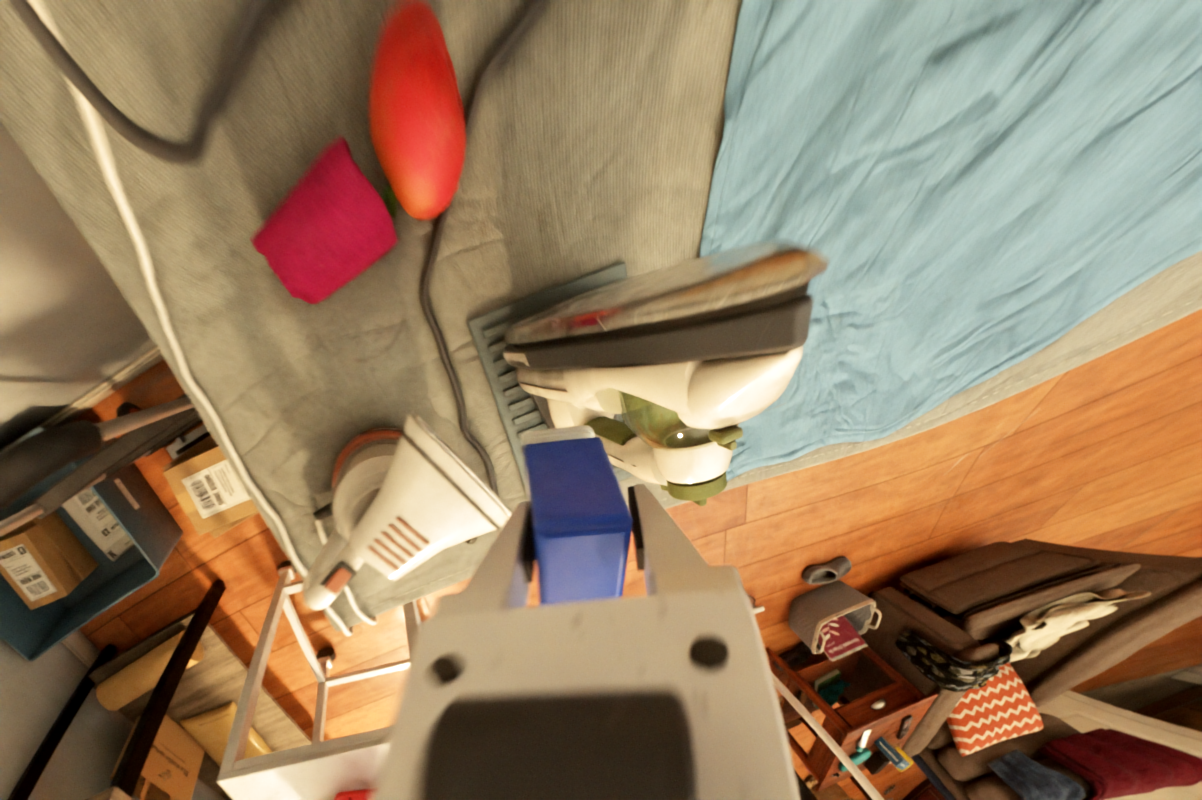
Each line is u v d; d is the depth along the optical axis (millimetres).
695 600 71
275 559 1268
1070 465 1420
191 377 296
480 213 255
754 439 410
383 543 267
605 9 215
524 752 50
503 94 223
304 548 433
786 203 273
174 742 1358
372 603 494
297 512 405
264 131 218
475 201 250
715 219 272
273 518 404
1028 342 371
